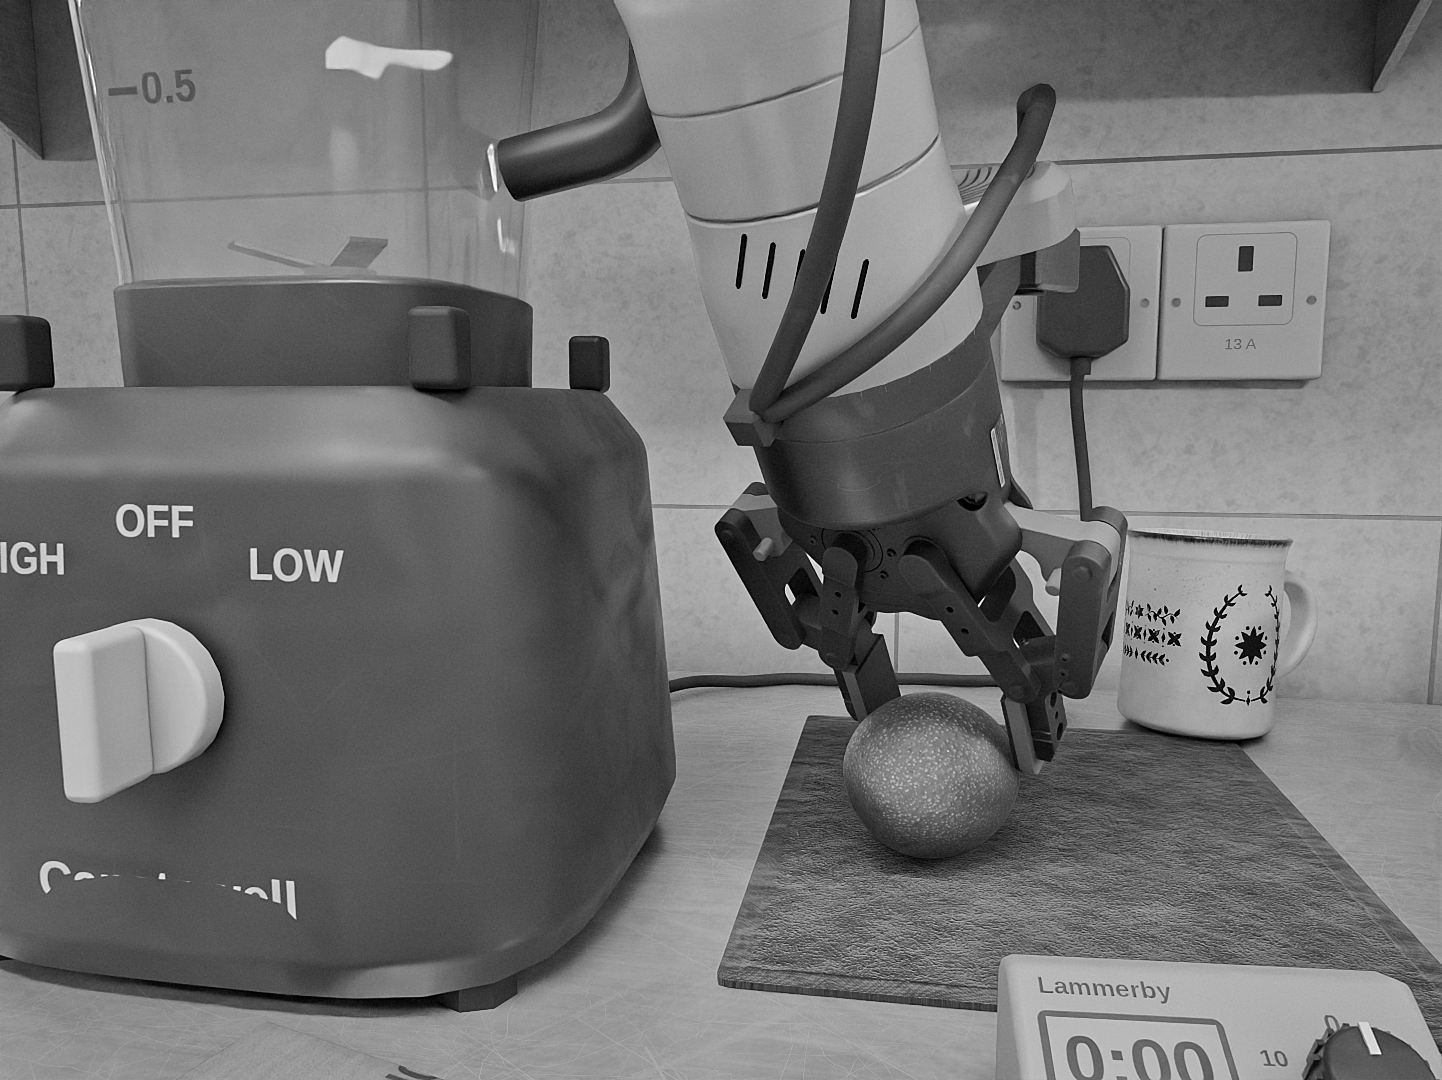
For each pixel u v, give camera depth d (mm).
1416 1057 205
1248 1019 225
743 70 244
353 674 281
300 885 284
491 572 290
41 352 321
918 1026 291
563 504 315
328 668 281
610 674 345
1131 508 637
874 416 288
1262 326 604
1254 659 516
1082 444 614
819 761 498
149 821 291
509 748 294
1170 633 524
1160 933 336
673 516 689
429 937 285
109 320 747
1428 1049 218
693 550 690
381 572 280
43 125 738
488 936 290
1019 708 360
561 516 314
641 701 378
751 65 243
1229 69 599
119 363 749
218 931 289
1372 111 588
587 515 332
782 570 392
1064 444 640
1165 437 629
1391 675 622
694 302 670
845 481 301
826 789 462
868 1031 289
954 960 320
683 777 485
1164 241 609
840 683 410
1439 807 446
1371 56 585
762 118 249
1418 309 596
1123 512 638
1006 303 372
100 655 260
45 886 298
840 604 365
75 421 298
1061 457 641
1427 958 321
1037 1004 230
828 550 348
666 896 368
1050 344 605
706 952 330
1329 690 629
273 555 281
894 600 359
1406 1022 222
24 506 295
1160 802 446
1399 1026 222
